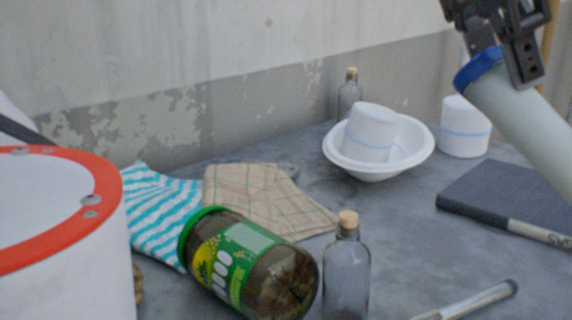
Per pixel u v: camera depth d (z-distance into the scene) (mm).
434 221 643
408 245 594
